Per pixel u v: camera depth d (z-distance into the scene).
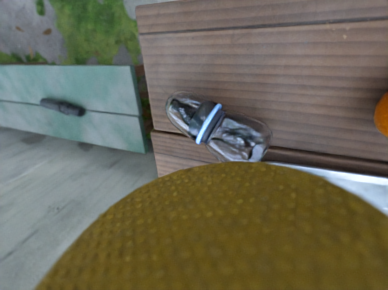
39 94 0.788
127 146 0.754
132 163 1.025
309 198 0.050
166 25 0.164
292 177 0.059
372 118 0.145
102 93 0.653
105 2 0.908
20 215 0.725
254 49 0.150
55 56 1.211
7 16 1.182
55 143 1.270
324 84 0.145
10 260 0.570
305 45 0.136
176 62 0.179
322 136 0.165
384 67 0.127
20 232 0.657
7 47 1.333
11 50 1.334
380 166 0.162
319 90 0.148
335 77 0.140
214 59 0.165
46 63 1.263
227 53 0.158
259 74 0.158
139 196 0.072
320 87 0.147
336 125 0.157
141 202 0.067
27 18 1.132
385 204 0.174
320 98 0.151
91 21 0.988
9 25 1.215
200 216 0.054
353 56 0.130
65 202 0.779
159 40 0.174
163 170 0.270
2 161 1.083
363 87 0.137
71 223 0.684
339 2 0.119
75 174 0.951
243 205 0.053
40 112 0.854
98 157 1.093
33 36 1.190
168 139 0.234
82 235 0.059
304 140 0.173
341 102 0.147
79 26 1.030
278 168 0.067
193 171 0.081
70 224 0.680
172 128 0.223
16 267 0.550
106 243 0.052
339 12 0.121
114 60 1.062
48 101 0.733
